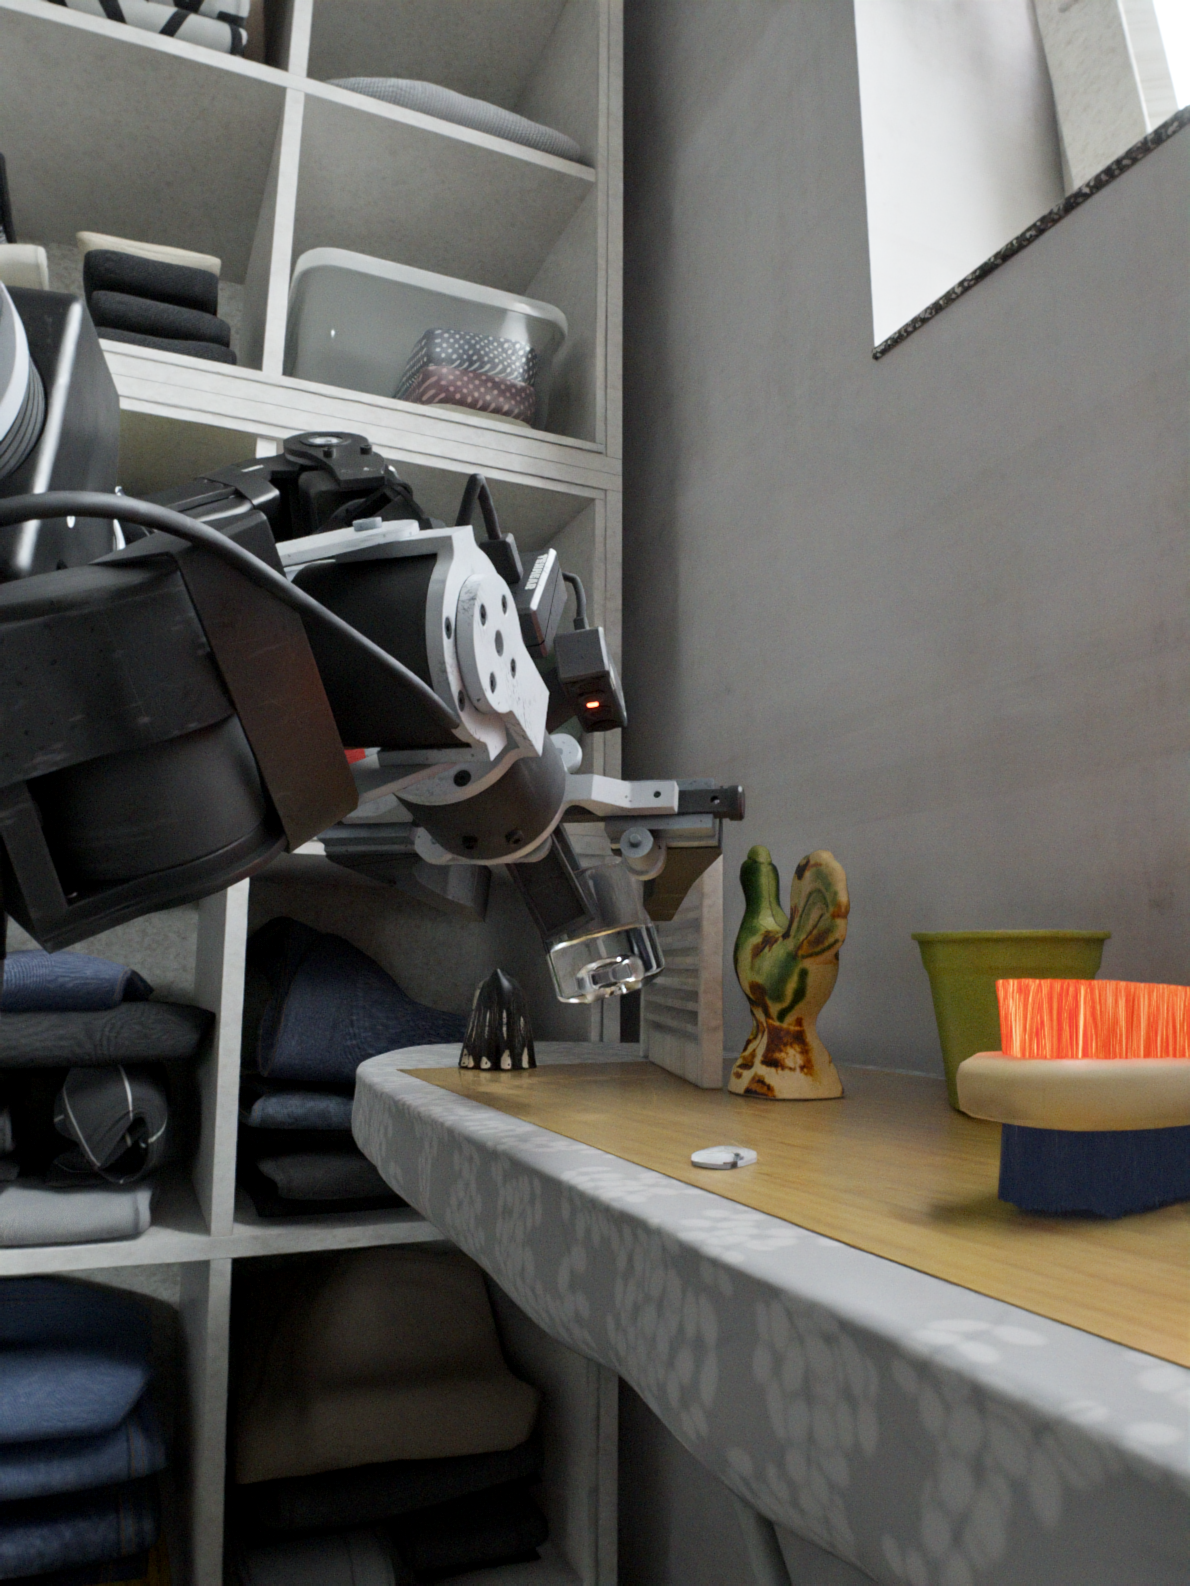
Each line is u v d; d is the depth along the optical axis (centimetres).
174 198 121.9
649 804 38.3
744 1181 34.2
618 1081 63.4
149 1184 95.7
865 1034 81.5
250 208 123.9
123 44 99.9
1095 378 65.3
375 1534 96.1
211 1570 84.7
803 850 90.8
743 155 108.3
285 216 103.9
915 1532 19.1
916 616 79.5
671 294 121.8
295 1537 92.0
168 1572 90.2
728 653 104.5
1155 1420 15.9
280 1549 92.9
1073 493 66.4
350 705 29.4
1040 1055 30.1
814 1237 27.4
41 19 96.6
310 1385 100.8
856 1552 21.3
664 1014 73.4
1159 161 61.5
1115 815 62.0
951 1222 28.6
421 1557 93.8
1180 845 57.9
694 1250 27.2
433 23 137.1
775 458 99.0
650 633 120.7
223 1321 88.0
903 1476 19.7
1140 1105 28.4
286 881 129.5
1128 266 63.3
